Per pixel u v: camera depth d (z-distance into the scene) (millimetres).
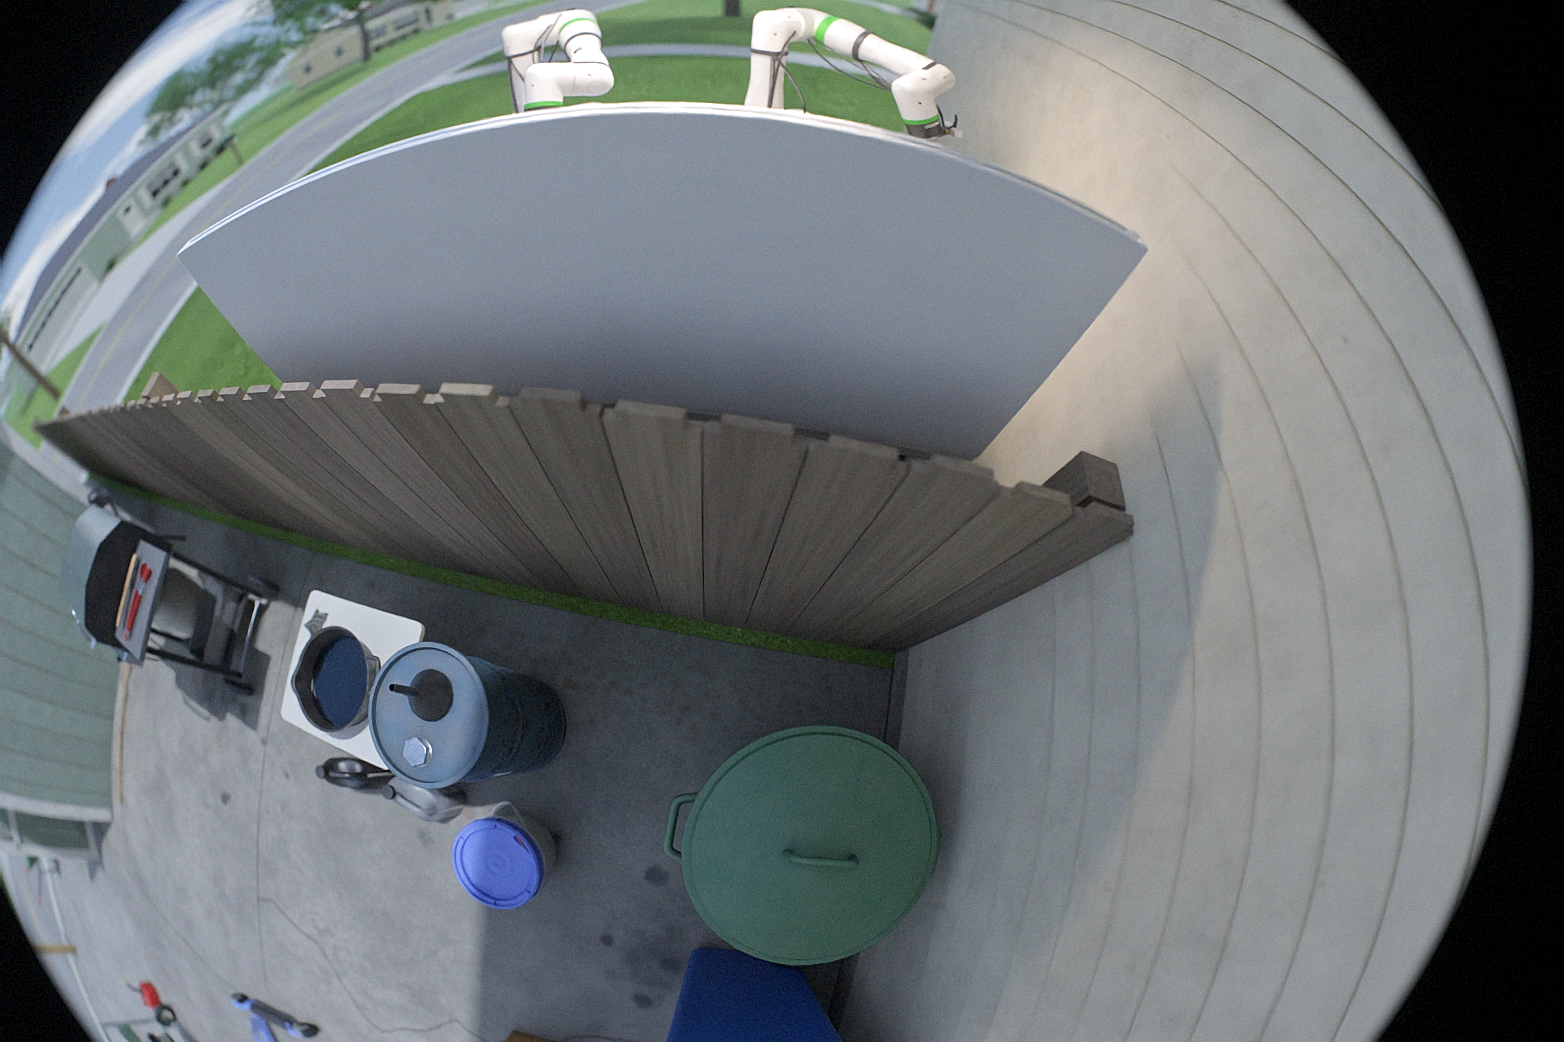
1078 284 514
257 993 931
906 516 753
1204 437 476
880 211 503
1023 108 867
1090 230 423
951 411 865
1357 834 125
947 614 1190
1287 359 292
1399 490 139
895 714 1619
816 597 1238
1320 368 239
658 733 1624
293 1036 884
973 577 933
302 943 1141
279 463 939
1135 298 606
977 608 1106
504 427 688
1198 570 480
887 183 460
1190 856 361
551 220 560
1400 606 140
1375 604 177
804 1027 839
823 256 593
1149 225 519
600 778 1559
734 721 1652
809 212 525
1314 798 208
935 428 926
